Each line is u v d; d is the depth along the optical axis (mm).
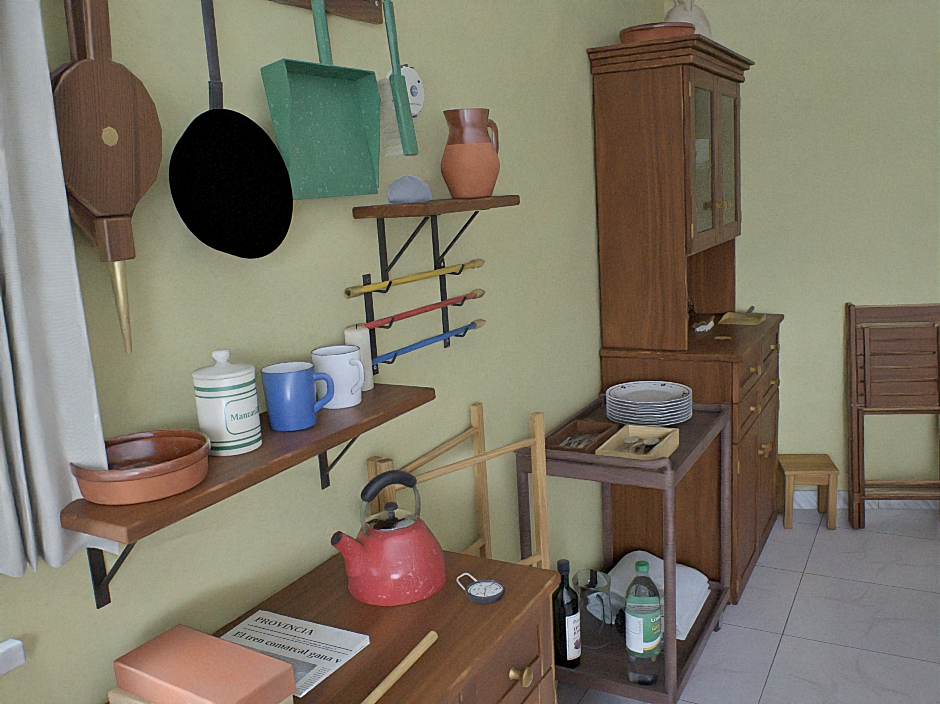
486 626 1251
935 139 3139
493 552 2135
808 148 3231
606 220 2633
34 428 934
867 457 3422
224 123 1223
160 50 1168
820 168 3238
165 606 1215
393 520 1364
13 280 903
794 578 2913
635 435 2264
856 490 3249
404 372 1745
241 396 1142
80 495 1014
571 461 2114
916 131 3146
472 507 2027
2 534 940
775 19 3162
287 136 1299
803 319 3362
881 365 3231
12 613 1006
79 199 1000
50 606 1052
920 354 3202
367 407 1366
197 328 1250
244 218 1261
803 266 3322
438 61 1811
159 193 1178
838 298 3321
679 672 2194
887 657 2401
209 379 1124
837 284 3311
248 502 1359
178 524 1232
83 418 984
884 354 3270
